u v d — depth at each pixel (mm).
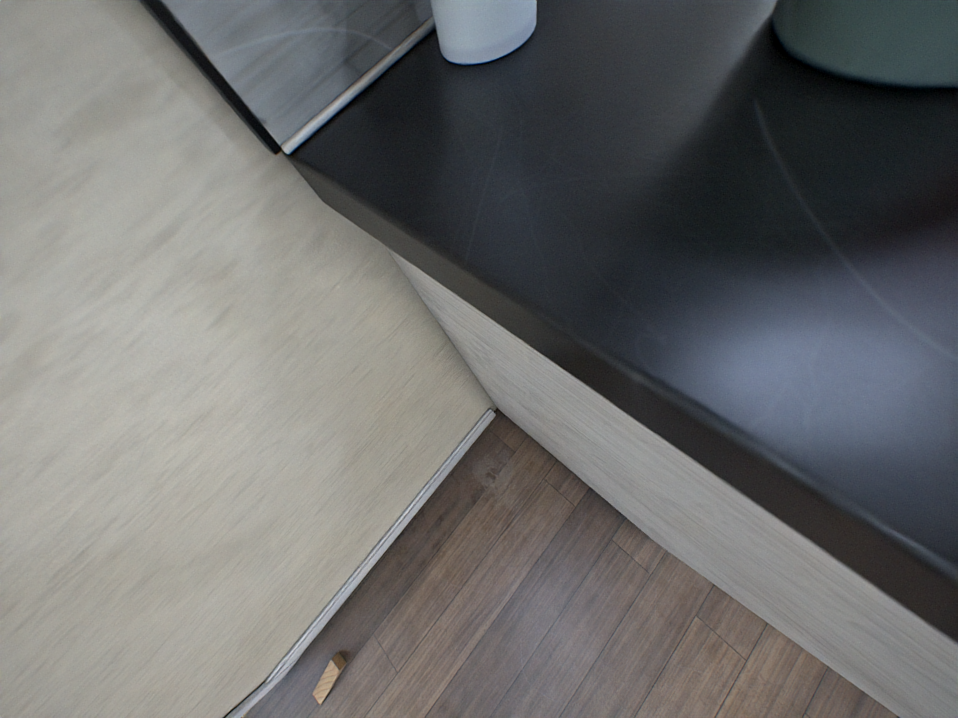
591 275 71
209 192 116
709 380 57
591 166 84
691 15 99
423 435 528
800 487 51
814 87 78
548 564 794
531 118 97
